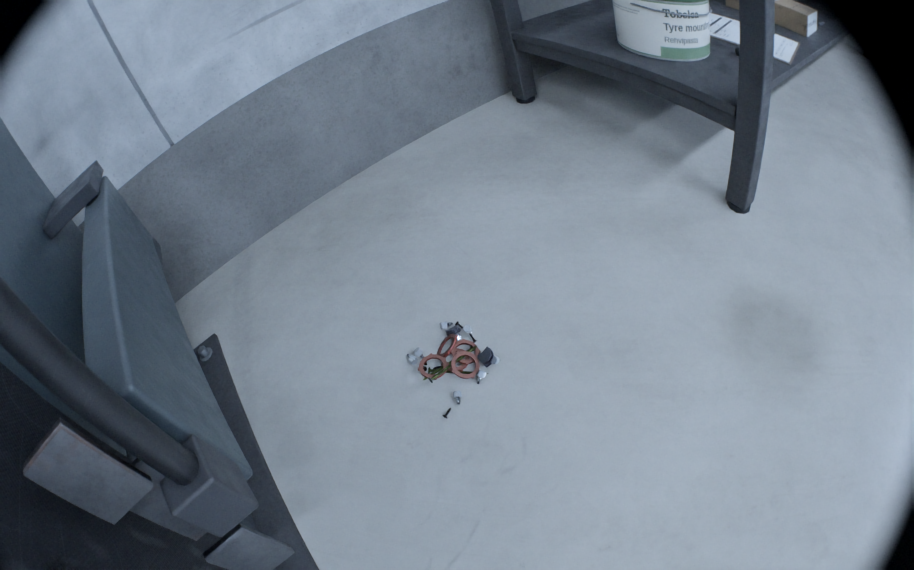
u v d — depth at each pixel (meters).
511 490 0.519
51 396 0.290
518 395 0.590
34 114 0.498
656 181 0.755
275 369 0.725
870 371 0.429
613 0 0.646
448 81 0.973
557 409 0.564
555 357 0.607
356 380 0.671
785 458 0.426
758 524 0.396
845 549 0.322
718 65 0.617
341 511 0.555
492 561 0.473
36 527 0.172
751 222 0.644
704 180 0.728
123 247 0.373
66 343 0.359
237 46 0.678
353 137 0.943
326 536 0.538
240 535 0.278
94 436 0.303
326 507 0.563
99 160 0.644
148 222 0.784
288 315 0.791
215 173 0.815
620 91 0.974
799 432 0.435
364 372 0.675
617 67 0.695
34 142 0.528
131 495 0.201
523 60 0.930
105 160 0.653
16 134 0.491
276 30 0.698
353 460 0.595
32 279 0.336
